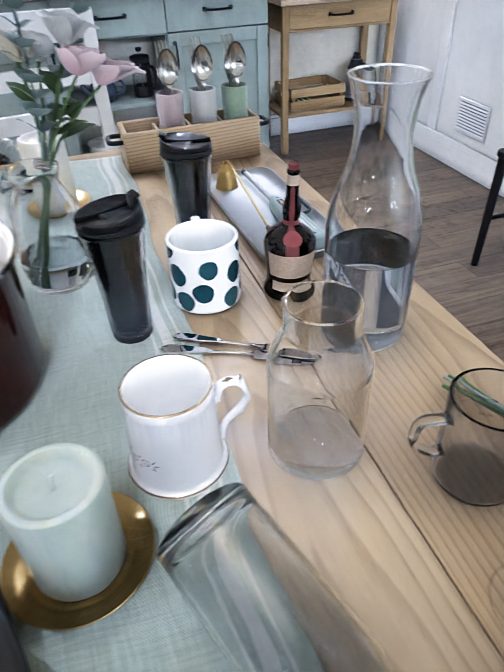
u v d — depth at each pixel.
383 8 2.911
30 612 0.373
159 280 0.721
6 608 0.360
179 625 0.370
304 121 3.490
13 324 0.502
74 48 0.544
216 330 0.633
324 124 3.545
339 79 3.421
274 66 3.249
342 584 0.390
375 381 0.555
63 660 0.355
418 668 0.345
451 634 0.360
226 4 2.554
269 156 1.076
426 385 0.548
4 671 0.324
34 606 0.378
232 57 0.994
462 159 2.857
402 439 0.493
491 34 2.499
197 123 1.035
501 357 1.712
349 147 3.263
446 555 0.404
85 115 1.571
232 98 1.023
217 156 1.056
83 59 0.550
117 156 1.103
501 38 2.449
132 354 0.602
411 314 0.644
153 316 0.657
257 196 0.917
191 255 0.604
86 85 2.964
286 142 3.164
